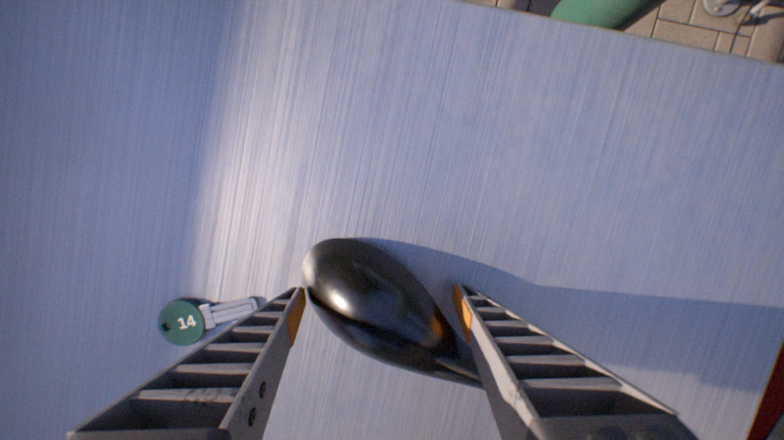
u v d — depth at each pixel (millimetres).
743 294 133
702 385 138
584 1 386
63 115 137
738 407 138
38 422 154
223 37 130
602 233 132
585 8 389
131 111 135
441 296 138
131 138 137
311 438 148
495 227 134
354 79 130
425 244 136
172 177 138
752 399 137
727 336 135
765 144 126
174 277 143
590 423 66
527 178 131
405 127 131
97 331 147
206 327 141
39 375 151
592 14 386
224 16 130
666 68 125
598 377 79
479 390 142
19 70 136
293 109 132
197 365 84
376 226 136
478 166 132
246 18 129
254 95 132
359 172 134
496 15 125
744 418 138
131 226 141
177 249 141
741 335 135
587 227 132
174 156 137
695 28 904
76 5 132
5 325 149
